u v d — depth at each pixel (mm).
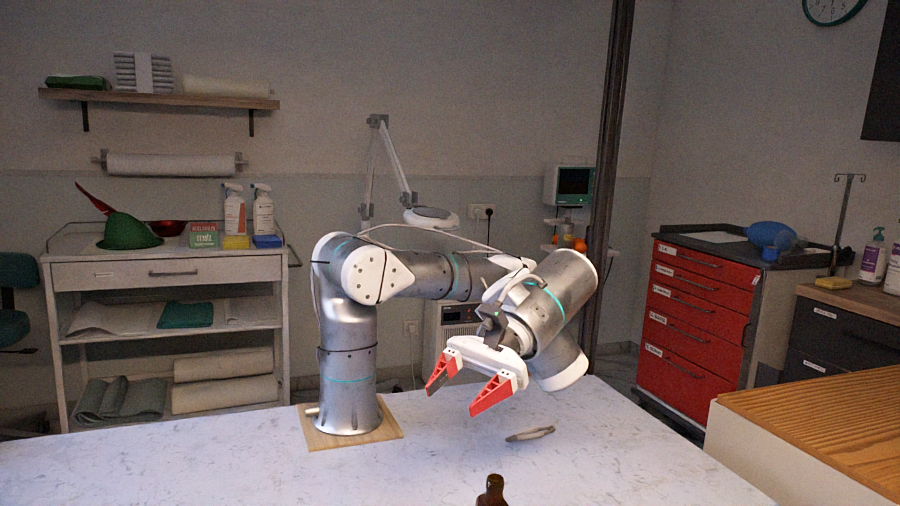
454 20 3008
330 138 2925
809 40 2672
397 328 3290
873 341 1953
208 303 2710
